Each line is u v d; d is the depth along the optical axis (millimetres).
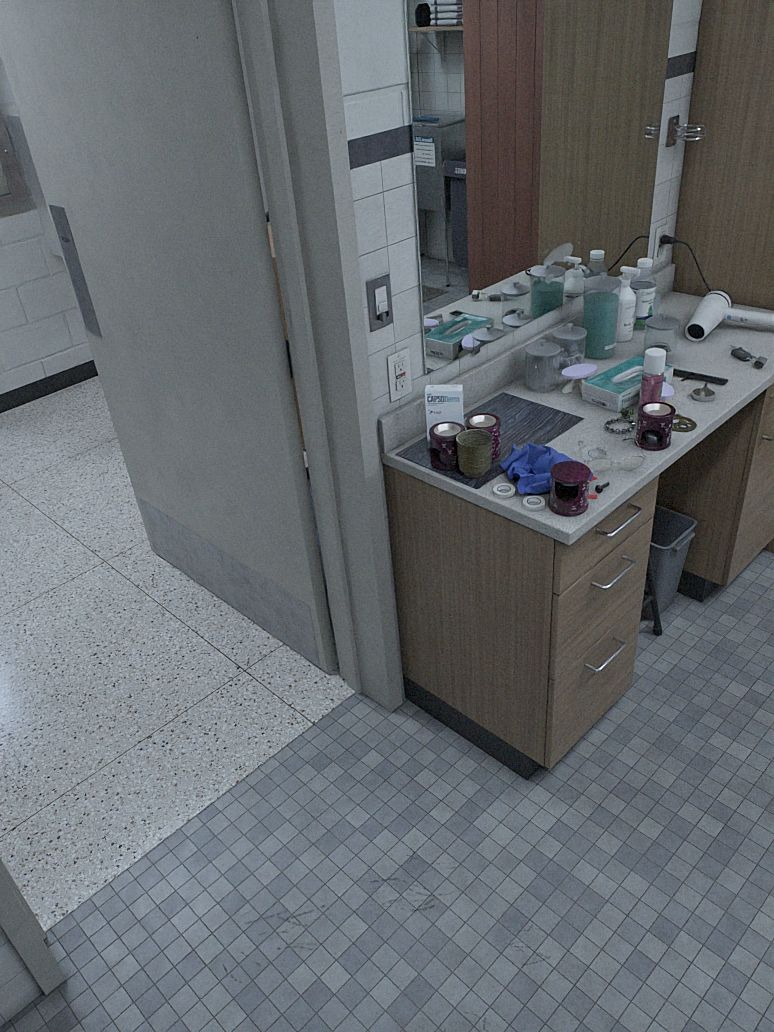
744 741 2226
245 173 1724
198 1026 1732
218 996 1780
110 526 3377
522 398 2137
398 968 1798
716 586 2754
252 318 1943
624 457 1857
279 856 2050
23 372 4402
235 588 2769
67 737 2436
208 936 1893
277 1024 1723
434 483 1873
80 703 2548
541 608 1809
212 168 1785
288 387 2023
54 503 3566
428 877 1971
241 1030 1718
